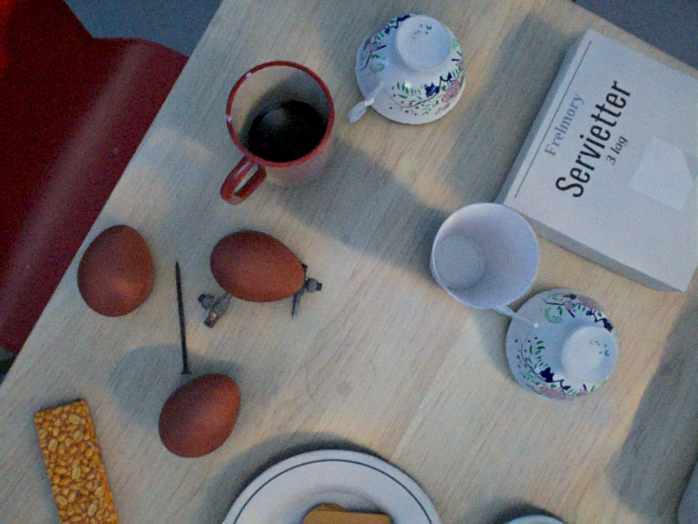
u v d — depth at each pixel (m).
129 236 0.490
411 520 0.505
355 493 0.514
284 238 0.530
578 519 0.522
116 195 0.530
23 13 0.677
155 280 0.528
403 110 0.510
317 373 0.526
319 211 0.531
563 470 0.524
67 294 0.527
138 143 0.822
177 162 0.532
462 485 0.523
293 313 0.519
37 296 0.805
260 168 0.460
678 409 0.526
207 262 0.529
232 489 0.522
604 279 0.530
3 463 0.522
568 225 0.486
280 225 0.530
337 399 0.525
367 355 0.526
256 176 0.505
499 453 0.524
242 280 0.472
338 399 0.525
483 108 0.534
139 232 0.529
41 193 0.805
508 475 0.523
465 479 0.523
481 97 0.535
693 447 0.525
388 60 0.494
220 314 0.518
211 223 0.530
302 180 0.501
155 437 0.523
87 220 0.822
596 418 0.525
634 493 0.523
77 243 0.819
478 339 0.527
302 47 0.536
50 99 0.770
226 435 0.483
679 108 0.490
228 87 0.534
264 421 0.524
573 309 0.491
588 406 0.526
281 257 0.481
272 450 0.523
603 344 0.479
